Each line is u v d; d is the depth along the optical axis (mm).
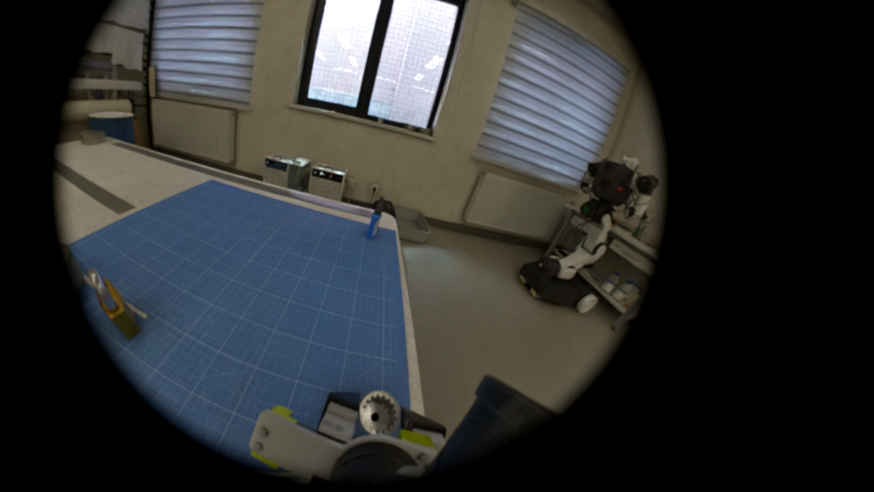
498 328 1011
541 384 659
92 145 509
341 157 2048
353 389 171
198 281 241
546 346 878
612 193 977
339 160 2061
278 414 92
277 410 96
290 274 309
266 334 207
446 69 1774
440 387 675
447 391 658
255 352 183
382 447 68
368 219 557
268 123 1986
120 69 1548
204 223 360
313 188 1832
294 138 2020
